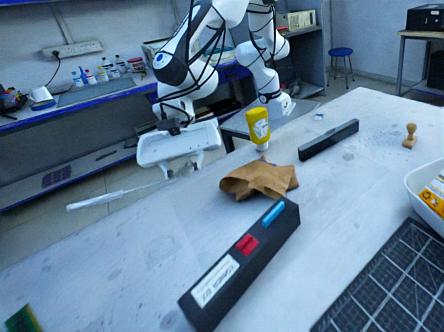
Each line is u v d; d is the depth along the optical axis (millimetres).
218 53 2180
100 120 2040
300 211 572
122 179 1916
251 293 427
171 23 2192
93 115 2000
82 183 1922
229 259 428
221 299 384
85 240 561
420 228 500
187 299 378
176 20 2212
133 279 470
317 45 2734
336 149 772
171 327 394
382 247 473
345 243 491
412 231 496
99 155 1977
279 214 503
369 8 2973
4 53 1605
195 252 507
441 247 462
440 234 469
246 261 422
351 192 608
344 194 605
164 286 452
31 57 1688
